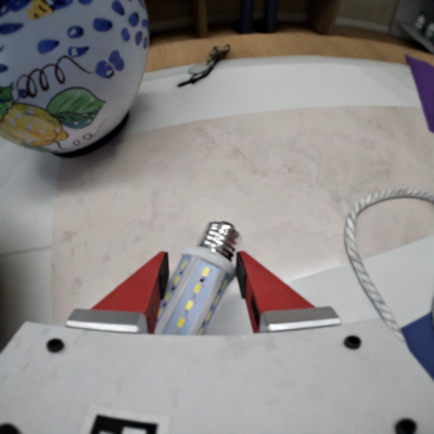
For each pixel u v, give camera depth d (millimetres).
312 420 52
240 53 396
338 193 271
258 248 247
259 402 59
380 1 1465
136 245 251
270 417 54
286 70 371
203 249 164
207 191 274
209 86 352
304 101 337
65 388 58
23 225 265
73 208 271
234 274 170
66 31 145
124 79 223
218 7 1544
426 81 381
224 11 1583
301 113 324
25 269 242
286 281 234
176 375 68
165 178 283
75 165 297
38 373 61
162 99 342
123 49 195
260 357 76
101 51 177
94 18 154
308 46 415
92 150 300
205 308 152
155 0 1399
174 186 278
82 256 247
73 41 154
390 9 1526
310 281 233
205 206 267
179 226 258
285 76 363
